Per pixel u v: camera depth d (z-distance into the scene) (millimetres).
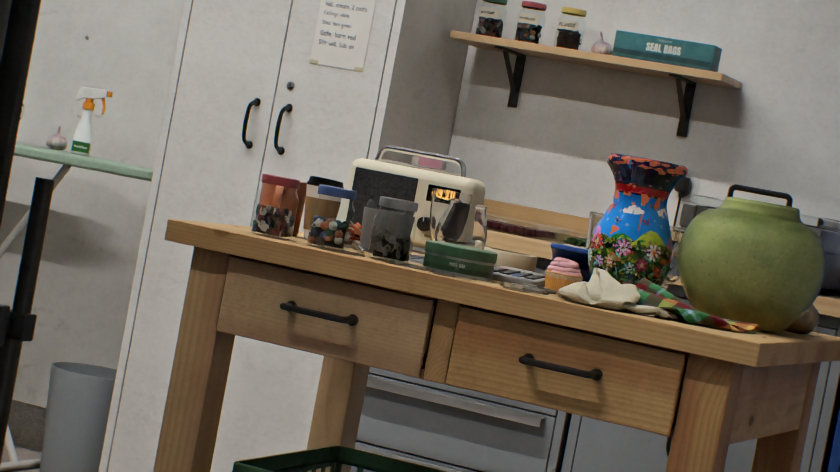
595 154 5169
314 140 4978
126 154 5712
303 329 3165
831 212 4929
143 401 5140
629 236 3234
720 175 5040
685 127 5070
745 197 5013
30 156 5309
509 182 5258
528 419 4687
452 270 3118
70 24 5800
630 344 2957
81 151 5453
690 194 5067
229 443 5040
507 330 3033
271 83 5030
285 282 3181
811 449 4473
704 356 2921
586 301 2975
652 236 3239
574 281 3197
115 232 5717
